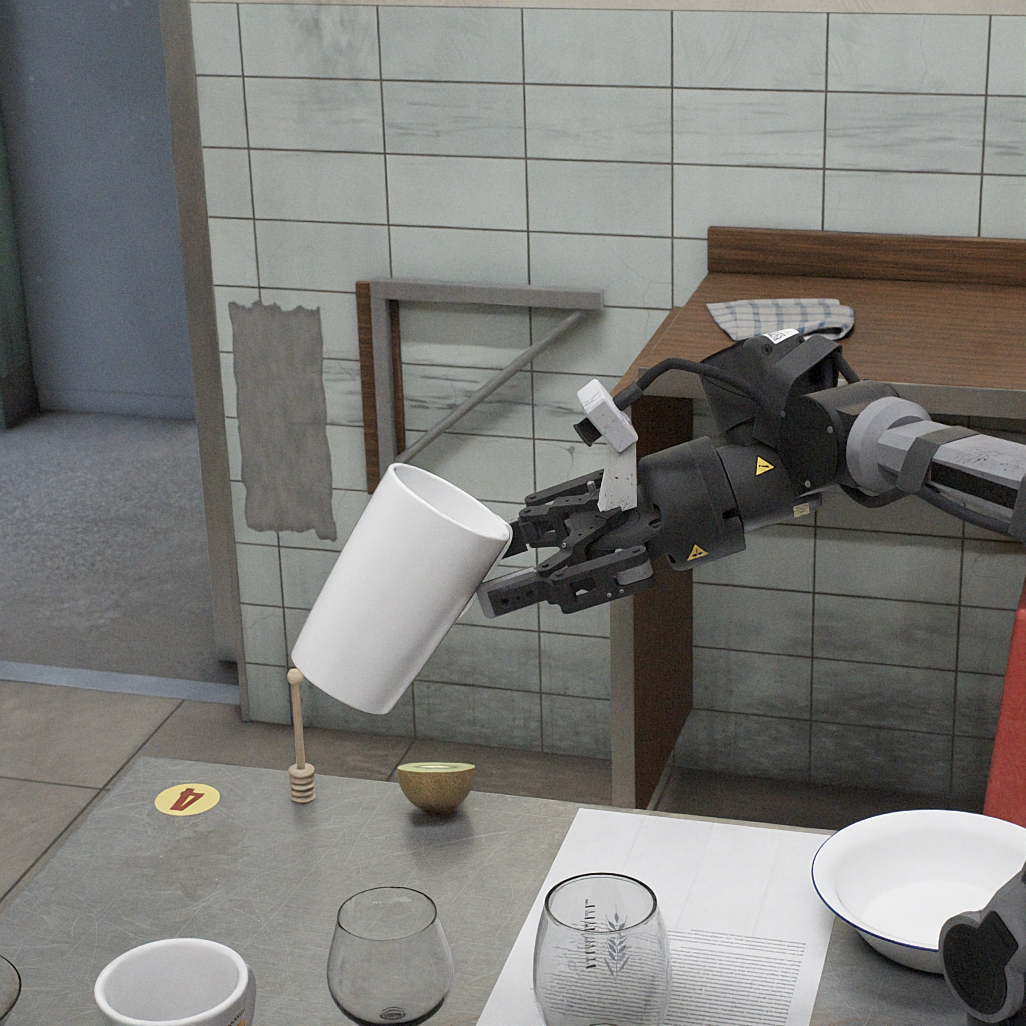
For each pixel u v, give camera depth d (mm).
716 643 3134
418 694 3304
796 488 1323
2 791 3222
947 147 2785
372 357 3102
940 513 2968
